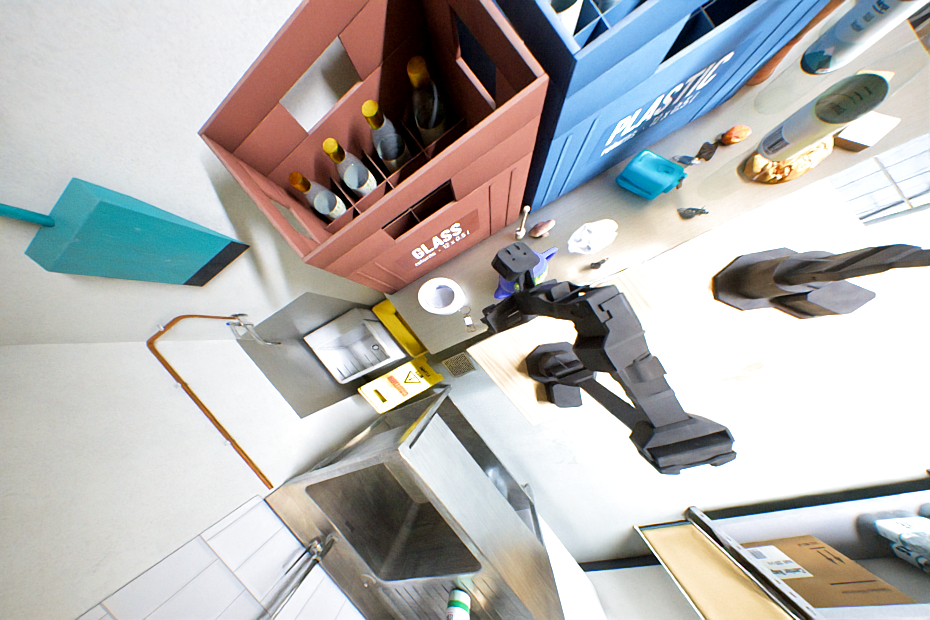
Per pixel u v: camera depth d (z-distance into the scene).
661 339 0.609
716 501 1.317
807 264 0.456
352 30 0.262
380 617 0.776
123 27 0.226
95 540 0.468
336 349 1.469
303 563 0.706
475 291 0.515
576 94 0.229
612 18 0.302
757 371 1.137
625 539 1.493
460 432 1.361
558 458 1.469
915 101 0.324
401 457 0.640
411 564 0.804
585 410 1.364
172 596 0.495
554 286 0.236
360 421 1.302
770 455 1.206
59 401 0.536
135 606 0.456
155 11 0.225
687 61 0.249
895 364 1.021
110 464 0.539
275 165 0.360
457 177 0.272
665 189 0.382
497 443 1.540
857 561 1.112
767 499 1.256
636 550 1.493
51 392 0.535
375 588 0.795
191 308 0.674
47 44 0.219
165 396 0.693
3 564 0.390
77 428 0.533
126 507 0.520
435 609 0.761
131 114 0.281
